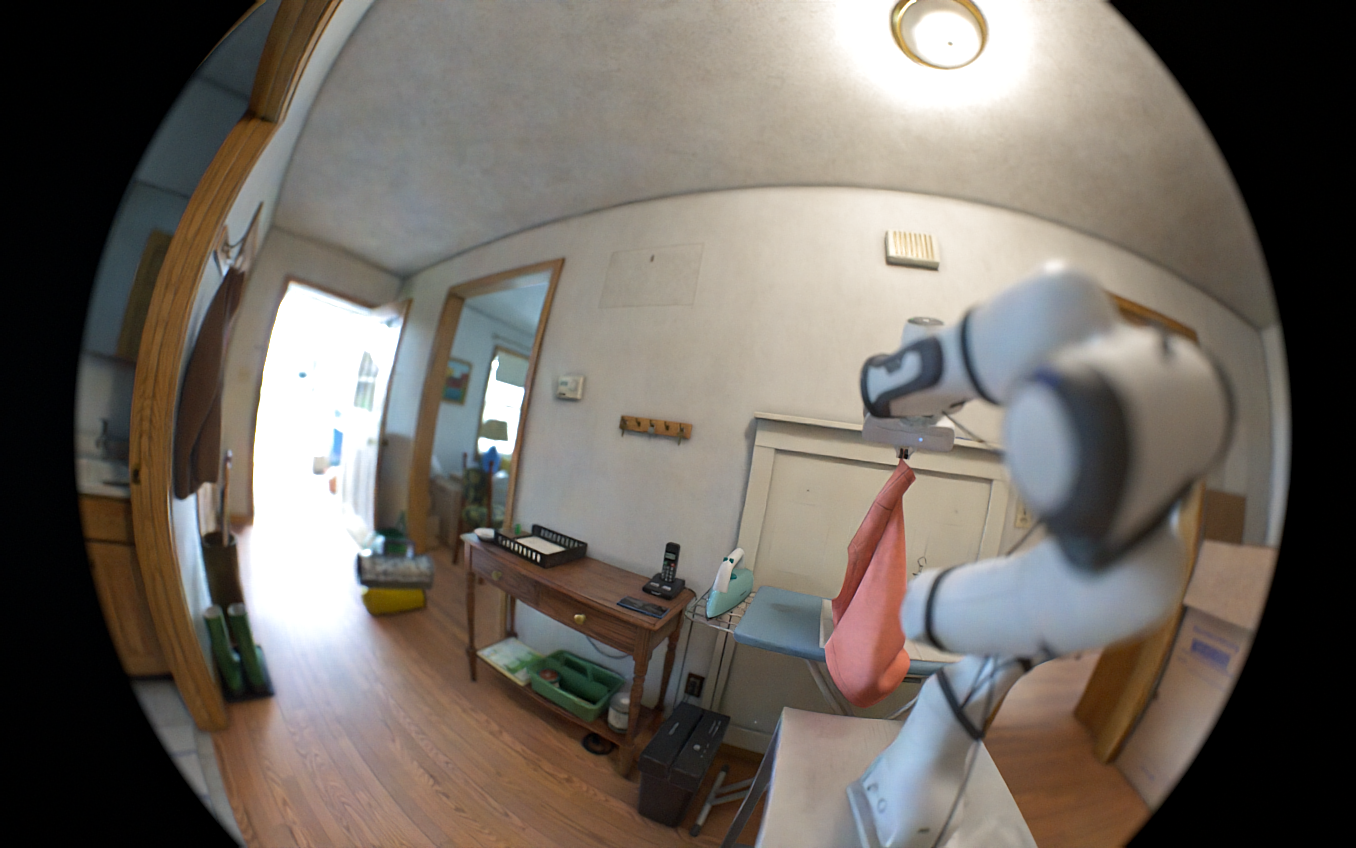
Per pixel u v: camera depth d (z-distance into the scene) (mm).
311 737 442
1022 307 171
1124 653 593
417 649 1245
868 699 540
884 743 408
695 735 830
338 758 445
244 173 275
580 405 1482
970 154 714
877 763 311
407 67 538
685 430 1272
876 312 1073
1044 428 116
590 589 1038
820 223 1172
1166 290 472
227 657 349
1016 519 812
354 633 1110
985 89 442
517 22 493
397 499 2101
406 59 501
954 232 963
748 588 949
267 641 671
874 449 1012
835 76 638
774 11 461
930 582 327
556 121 972
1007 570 226
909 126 726
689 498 1257
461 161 1149
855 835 221
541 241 1744
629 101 880
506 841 468
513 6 428
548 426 1540
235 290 465
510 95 807
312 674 708
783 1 421
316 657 808
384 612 1381
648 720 1062
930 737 263
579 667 1257
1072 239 730
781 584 1084
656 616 924
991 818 161
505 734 944
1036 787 440
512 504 1566
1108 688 587
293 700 523
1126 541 84
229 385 1169
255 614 743
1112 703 502
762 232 1258
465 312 3333
